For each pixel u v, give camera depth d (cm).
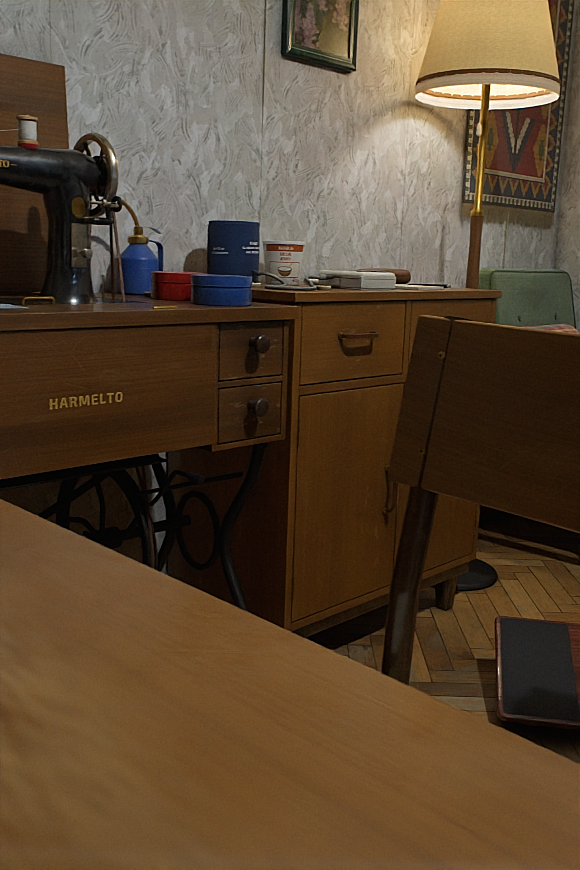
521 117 269.5
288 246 189.3
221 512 181.6
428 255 248.7
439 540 206.4
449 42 207.2
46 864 15.3
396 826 16.7
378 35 219.0
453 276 259.0
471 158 253.8
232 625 25.4
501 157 265.2
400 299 179.4
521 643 177.4
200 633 24.8
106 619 25.5
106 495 183.7
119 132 171.5
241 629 25.1
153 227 180.9
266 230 203.2
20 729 19.5
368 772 18.4
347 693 21.7
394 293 177.7
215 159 189.3
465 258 261.8
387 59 222.8
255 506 173.7
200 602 26.9
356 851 15.9
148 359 129.9
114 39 167.4
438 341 80.3
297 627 174.8
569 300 283.2
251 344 144.5
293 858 15.7
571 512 71.0
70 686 21.5
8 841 15.9
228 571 164.2
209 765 18.4
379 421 182.5
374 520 187.0
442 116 242.6
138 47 171.3
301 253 192.0
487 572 241.0
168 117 179.0
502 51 202.0
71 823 16.4
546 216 289.0
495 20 202.3
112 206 138.0
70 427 122.4
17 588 27.5
